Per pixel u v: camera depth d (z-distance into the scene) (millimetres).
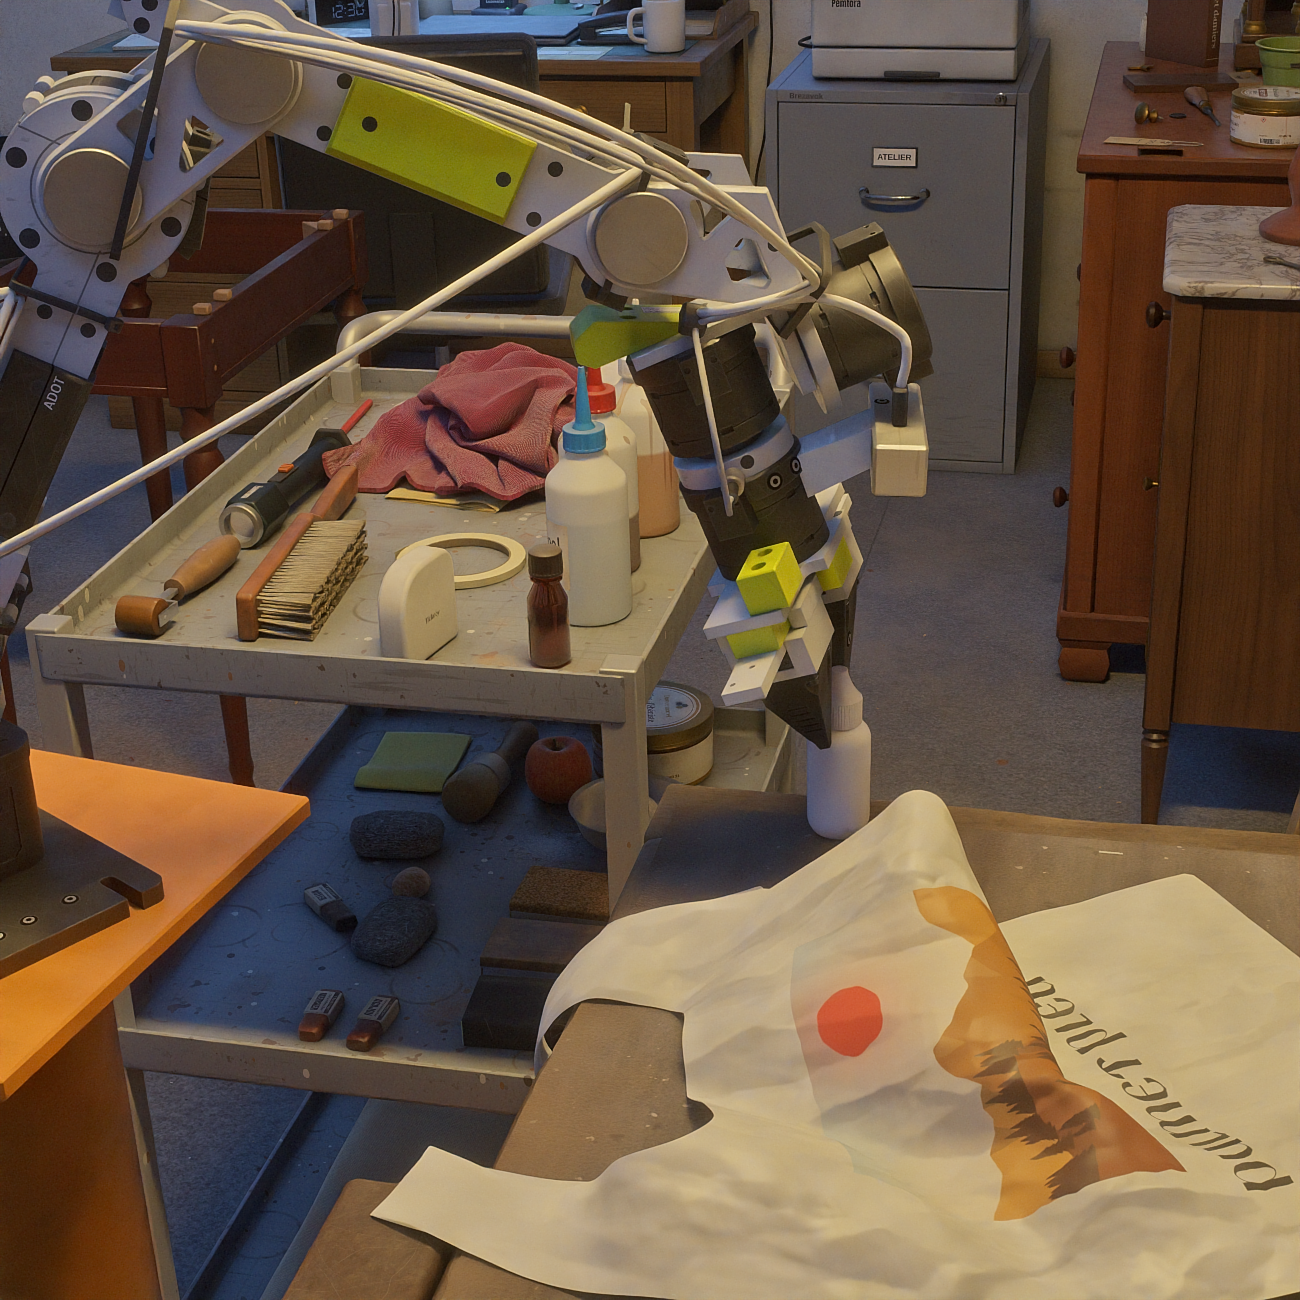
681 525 1788
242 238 3243
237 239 3245
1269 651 2708
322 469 1874
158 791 1174
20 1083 952
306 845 2008
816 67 3955
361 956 1822
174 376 2719
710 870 1108
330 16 4430
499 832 2020
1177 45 3542
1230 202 2945
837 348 1013
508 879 1943
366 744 2190
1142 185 2963
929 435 4122
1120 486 3148
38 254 944
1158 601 2707
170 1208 2248
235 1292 1957
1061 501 3373
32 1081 1083
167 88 915
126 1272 1170
